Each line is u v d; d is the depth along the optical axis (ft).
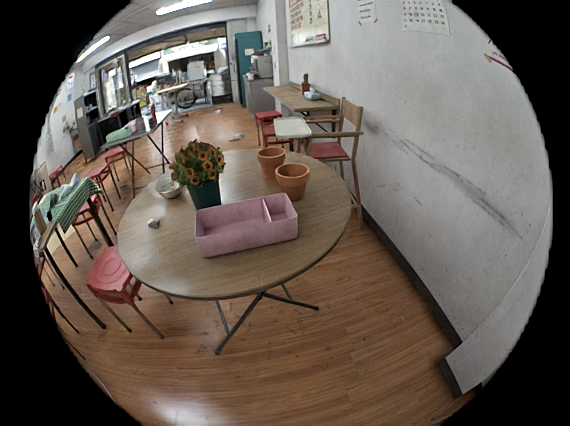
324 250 2.031
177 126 15.664
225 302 4.332
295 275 1.866
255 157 3.674
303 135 4.457
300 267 1.891
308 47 7.345
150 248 2.098
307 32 6.891
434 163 3.380
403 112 3.824
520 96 1.308
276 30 9.122
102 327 3.414
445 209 3.313
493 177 2.250
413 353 3.191
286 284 4.670
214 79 19.835
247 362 3.337
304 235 2.196
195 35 21.443
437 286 3.664
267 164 2.897
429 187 3.619
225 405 2.661
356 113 4.518
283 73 10.482
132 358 3.084
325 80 6.773
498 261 2.266
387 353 3.292
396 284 4.456
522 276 1.463
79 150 15.064
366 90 4.801
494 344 1.702
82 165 12.126
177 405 2.506
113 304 4.038
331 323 3.902
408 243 4.478
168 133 14.388
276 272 1.859
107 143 5.845
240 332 3.808
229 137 12.182
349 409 2.566
